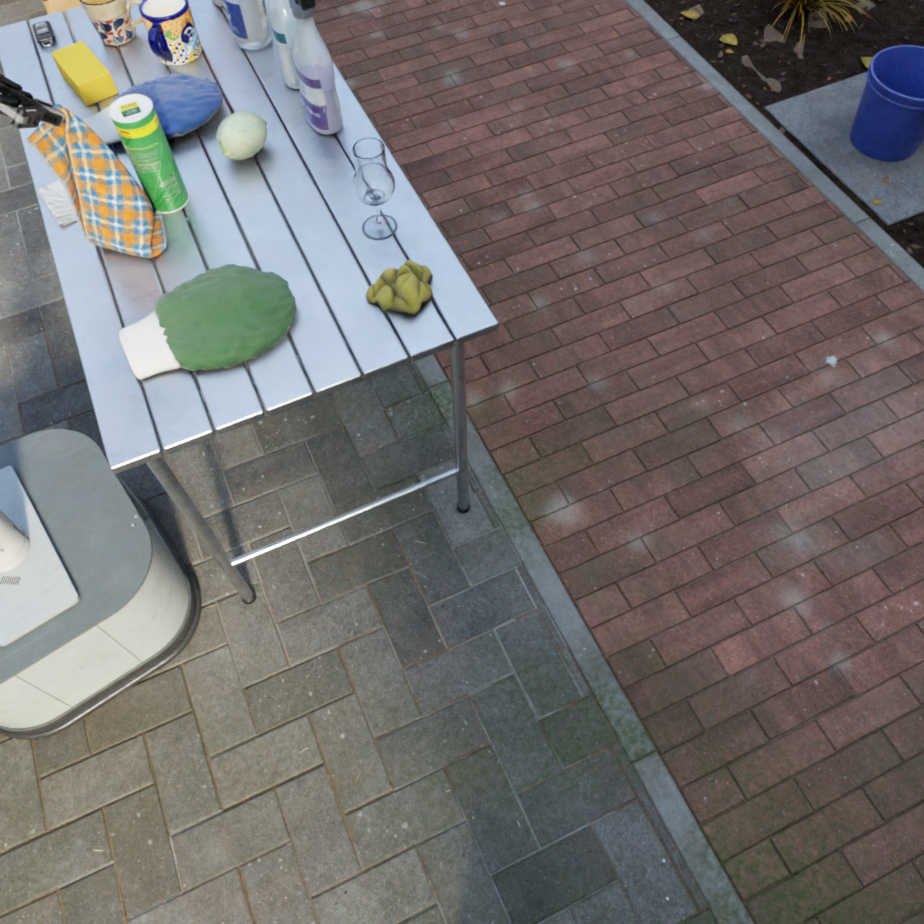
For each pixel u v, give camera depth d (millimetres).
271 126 1463
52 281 2262
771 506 1843
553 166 2460
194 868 1490
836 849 1482
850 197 2355
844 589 1735
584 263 2245
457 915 1439
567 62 2722
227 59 1572
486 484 1891
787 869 1467
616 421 1972
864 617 1702
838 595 1729
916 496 1851
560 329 2126
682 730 1593
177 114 1421
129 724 1627
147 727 1623
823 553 1781
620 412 1985
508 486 1891
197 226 1334
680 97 2617
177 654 1681
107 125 1434
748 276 2206
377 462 1930
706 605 1725
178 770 1579
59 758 1596
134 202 1246
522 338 2119
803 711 1606
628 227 2314
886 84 2433
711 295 2174
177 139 1451
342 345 1197
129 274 1282
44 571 1468
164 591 1565
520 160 2478
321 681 1662
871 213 2319
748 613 1713
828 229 2290
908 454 1904
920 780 1535
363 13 2904
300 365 1182
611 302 2170
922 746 1567
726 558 1780
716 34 2785
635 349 2086
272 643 1706
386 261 1283
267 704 1641
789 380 2023
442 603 1742
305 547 1820
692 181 2406
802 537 1801
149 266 1290
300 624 1726
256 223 1335
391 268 1227
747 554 1785
